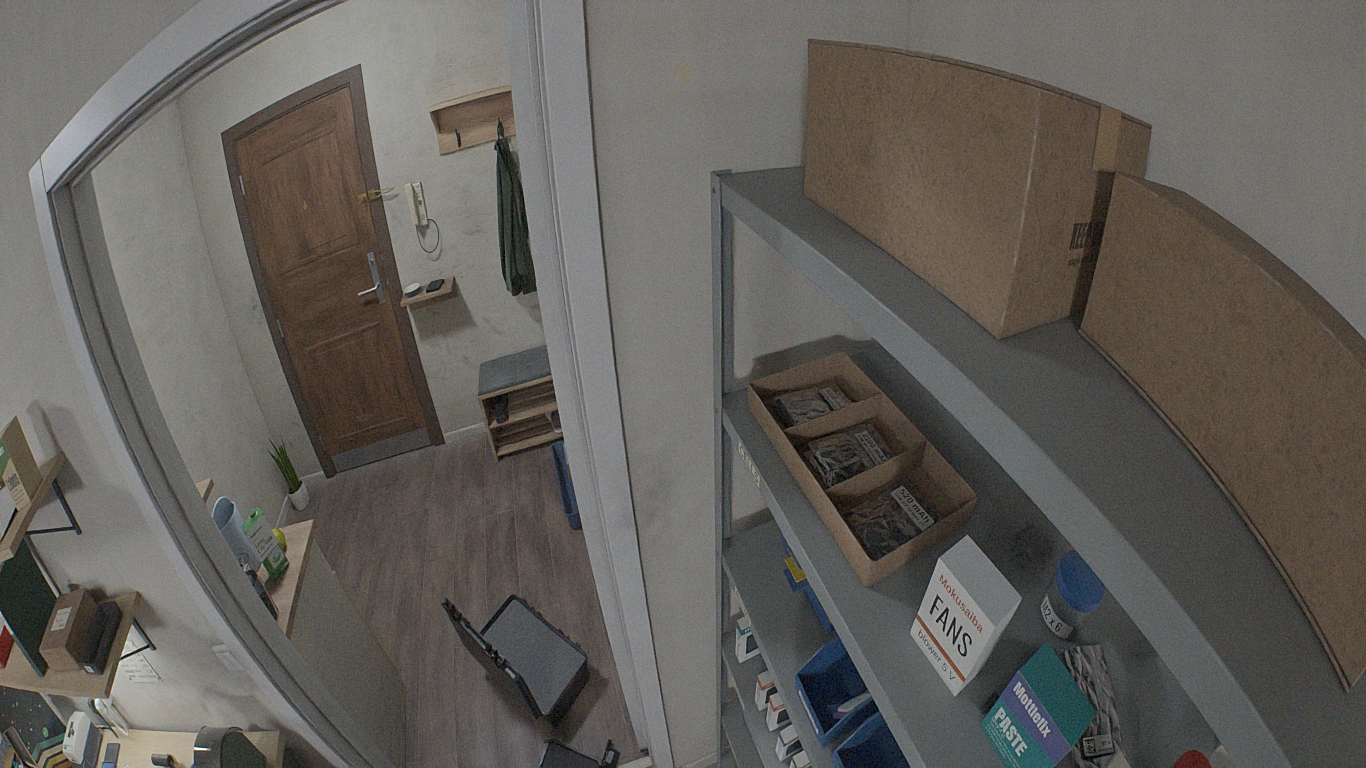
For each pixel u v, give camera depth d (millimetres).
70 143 193
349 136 2038
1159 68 313
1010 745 344
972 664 390
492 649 1521
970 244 328
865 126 424
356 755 1013
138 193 1110
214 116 1547
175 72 299
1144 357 254
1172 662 142
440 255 2554
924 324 338
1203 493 185
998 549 550
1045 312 330
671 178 681
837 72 447
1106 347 295
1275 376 135
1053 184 272
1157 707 332
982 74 276
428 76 2108
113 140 279
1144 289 248
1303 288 131
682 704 1350
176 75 301
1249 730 87
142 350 1189
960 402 295
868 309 380
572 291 684
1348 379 76
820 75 478
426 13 1954
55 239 215
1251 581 131
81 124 200
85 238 291
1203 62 254
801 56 665
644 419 846
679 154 670
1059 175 271
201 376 1709
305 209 2063
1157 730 313
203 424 1689
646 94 615
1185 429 216
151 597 525
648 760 1647
